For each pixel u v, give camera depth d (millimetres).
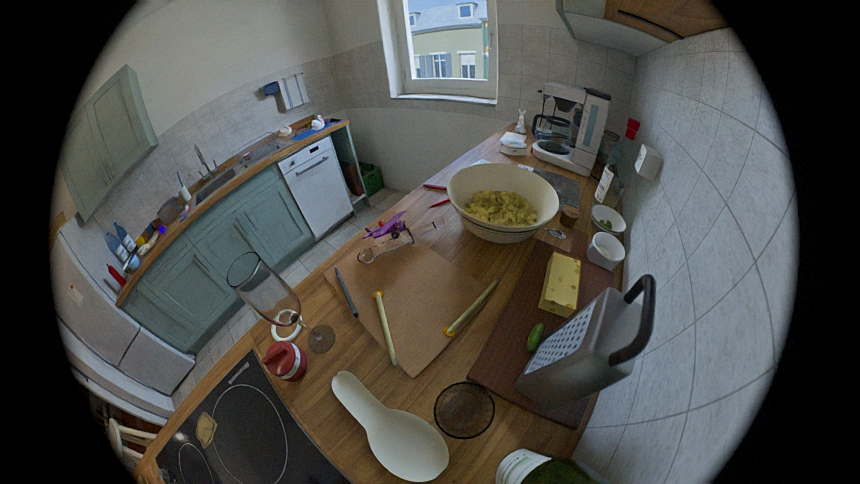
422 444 218
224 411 221
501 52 878
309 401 268
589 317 165
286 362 274
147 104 461
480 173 538
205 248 990
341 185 1754
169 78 522
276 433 216
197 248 938
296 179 1398
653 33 148
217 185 1188
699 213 136
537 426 219
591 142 555
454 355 318
